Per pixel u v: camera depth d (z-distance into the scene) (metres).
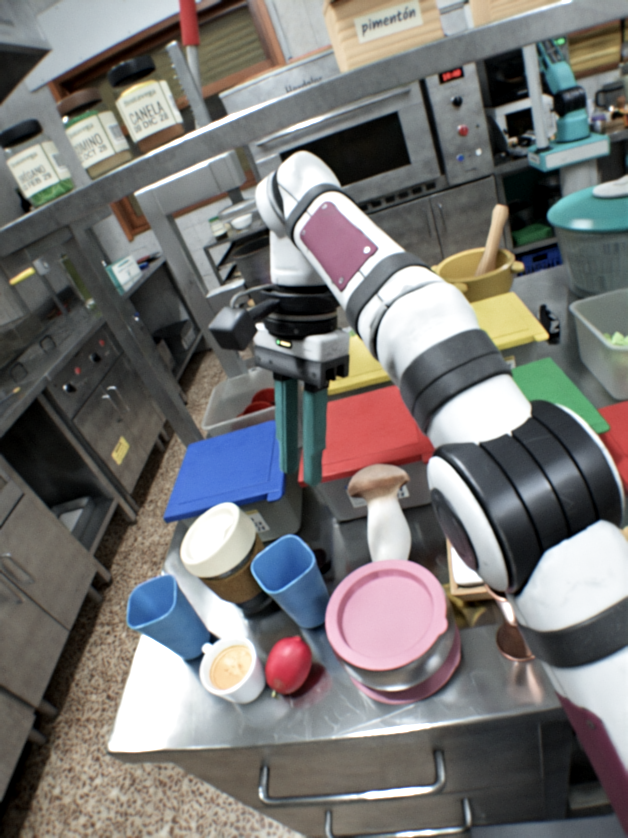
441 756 0.444
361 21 0.440
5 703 1.290
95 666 1.676
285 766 0.487
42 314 2.969
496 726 0.401
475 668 0.431
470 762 0.477
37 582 1.586
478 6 0.472
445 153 2.239
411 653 0.396
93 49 2.653
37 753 1.437
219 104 3.015
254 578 0.531
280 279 0.372
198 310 0.962
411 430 0.589
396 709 0.425
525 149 2.366
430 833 0.552
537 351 0.808
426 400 0.209
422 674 0.401
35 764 1.404
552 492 0.171
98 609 1.919
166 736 0.473
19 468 2.196
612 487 0.172
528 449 0.180
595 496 0.172
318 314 0.376
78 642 1.800
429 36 0.450
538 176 3.061
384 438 0.594
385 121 2.847
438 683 0.430
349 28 0.444
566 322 0.849
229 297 0.947
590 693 0.160
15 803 1.307
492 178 2.325
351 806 0.594
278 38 2.658
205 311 0.963
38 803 1.289
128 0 2.503
